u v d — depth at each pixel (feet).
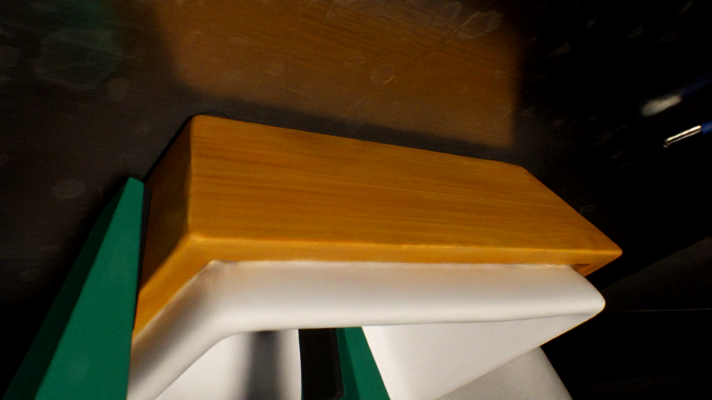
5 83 0.377
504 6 0.441
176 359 0.371
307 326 0.378
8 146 0.422
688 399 2.077
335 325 0.390
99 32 0.363
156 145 0.462
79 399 0.280
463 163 0.573
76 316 0.307
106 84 0.398
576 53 0.515
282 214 0.385
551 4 0.454
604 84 0.569
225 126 0.432
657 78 0.587
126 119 0.430
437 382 0.690
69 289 0.349
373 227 0.422
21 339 0.675
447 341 0.665
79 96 0.400
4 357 0.701
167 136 0.457
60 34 0.357
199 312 0.356
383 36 0.431
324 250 0.393
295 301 0.370
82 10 0.348
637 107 0.624
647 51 0.543
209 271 0.370
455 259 0.475
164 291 0.377
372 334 0.705
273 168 0.420
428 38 0.446
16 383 0.317
